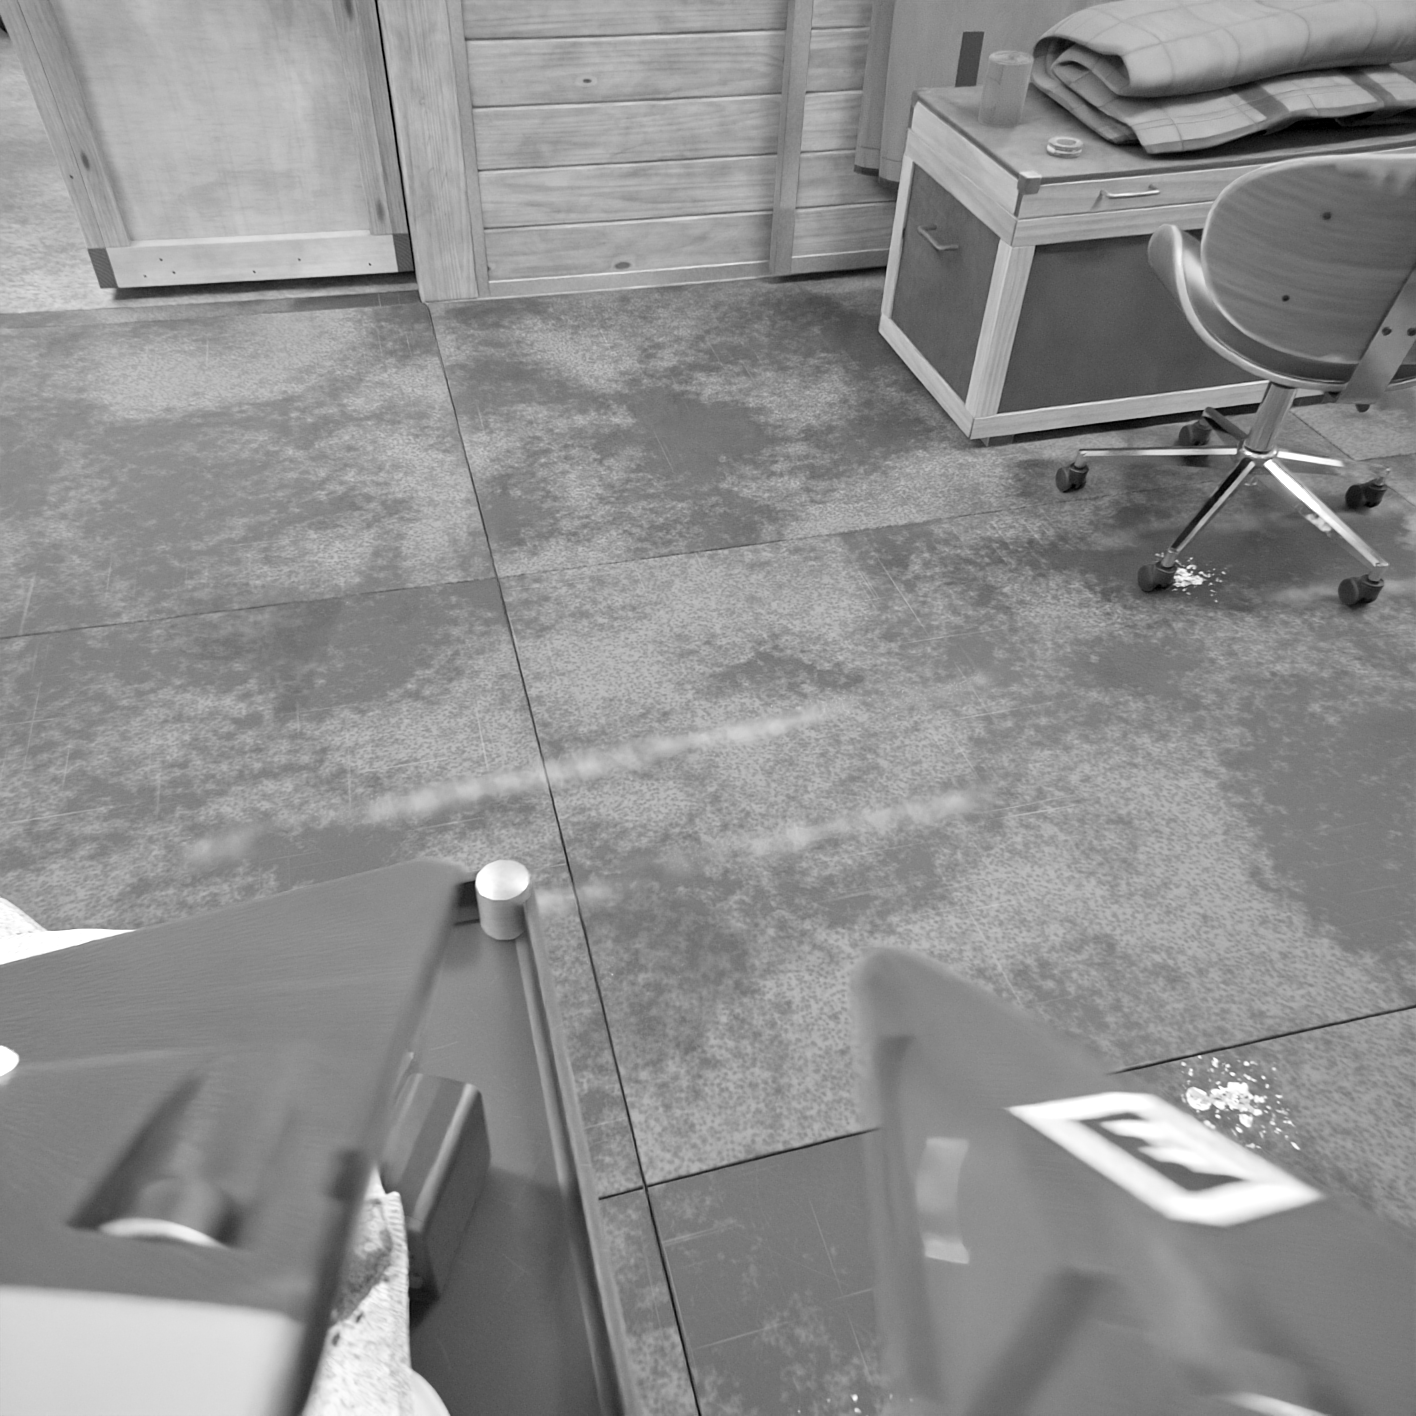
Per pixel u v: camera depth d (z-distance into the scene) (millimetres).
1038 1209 77
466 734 1900
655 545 2310
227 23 2700
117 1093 66
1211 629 2167
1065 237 2332
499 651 2055
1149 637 2144
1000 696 2013
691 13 2808
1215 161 2317
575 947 1602
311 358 2816
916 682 2032
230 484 2409
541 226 3030
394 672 2005
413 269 3098
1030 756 1907
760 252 3223
